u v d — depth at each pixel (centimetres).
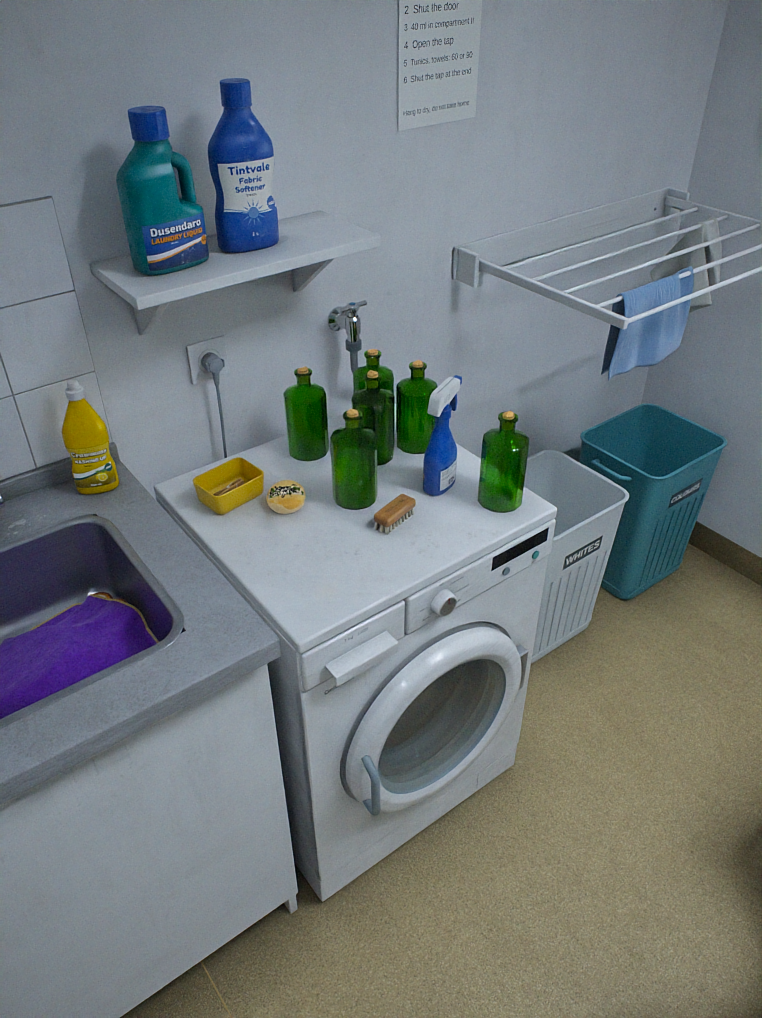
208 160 132.6
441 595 142.4
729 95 210.6
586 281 222.3
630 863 185.4
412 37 153.4
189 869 141.5
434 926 174.5
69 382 137.4
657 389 264.6
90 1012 144.5
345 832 167.2
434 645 150.5
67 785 113.1
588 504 230.7
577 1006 161.5
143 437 160.8
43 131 123.5
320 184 157.2
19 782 102.0
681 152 220.0
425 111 163.2
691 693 225.0
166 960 151.6
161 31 126.7
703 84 211.8
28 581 142.0
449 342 201.0
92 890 127.9
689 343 248.3
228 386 167.2
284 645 132.1
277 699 146.9
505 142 180.4
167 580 130.1
